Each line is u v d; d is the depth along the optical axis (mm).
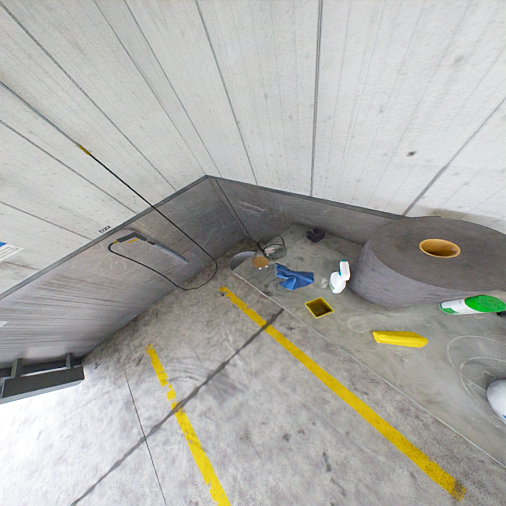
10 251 981
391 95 397
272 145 741
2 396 1156
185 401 1348
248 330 1572
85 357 1852
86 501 1135
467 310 552
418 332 621
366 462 941
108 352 1816
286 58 459
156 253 1639
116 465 1212
